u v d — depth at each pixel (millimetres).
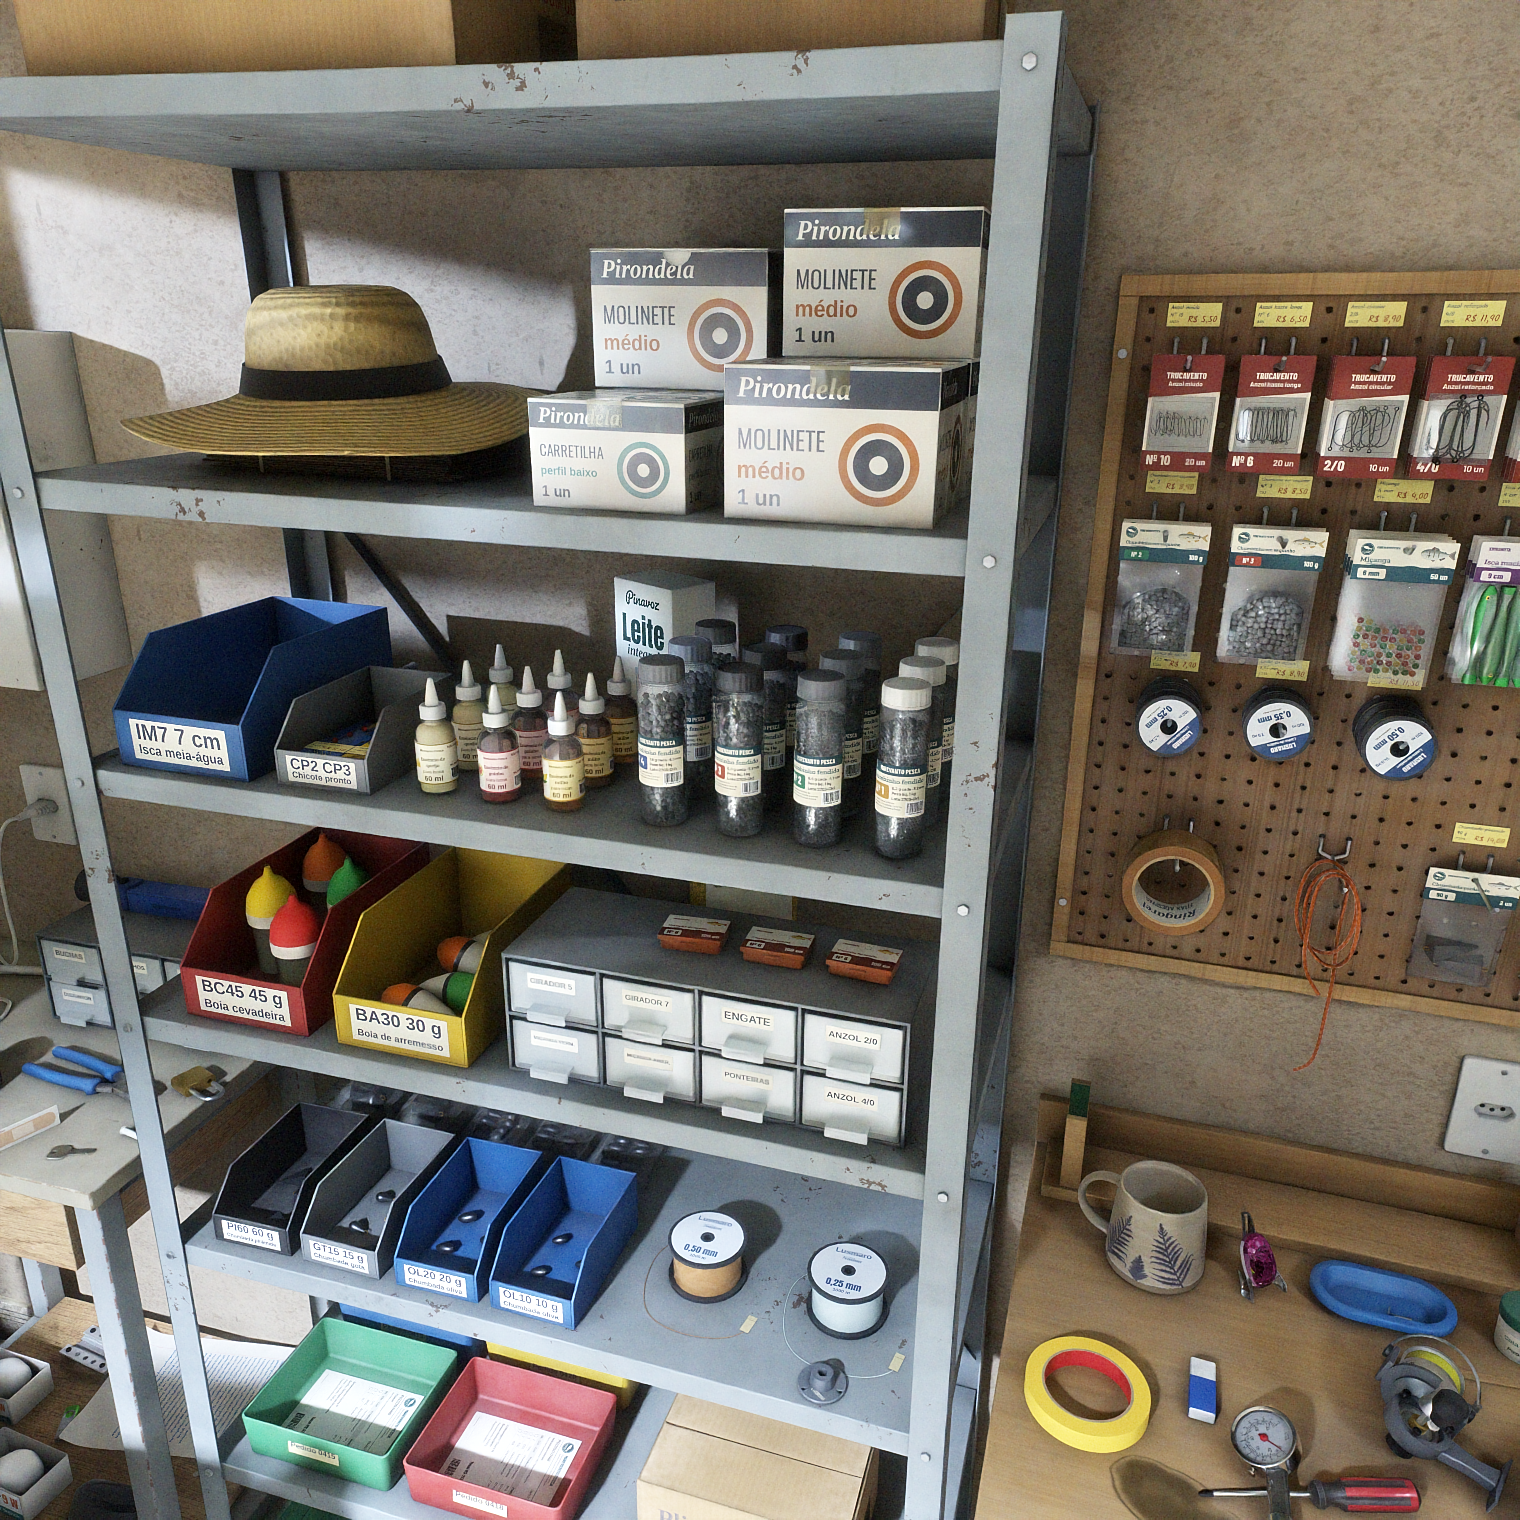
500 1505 1444
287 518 1060
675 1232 1376
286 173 1388
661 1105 1180
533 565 1458
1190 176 1128
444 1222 1456
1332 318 1113
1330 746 1235
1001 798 1174
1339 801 1250
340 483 1125
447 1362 1633
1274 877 1296
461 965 1365
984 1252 1577
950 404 942
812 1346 1294
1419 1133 1366
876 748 1178
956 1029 1026
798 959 1154
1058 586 1283
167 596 1635
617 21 931
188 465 1225
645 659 1067
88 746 1254
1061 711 1327
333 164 1285
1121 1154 1441
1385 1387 1129
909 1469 1204
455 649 1530
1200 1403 1124
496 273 1353
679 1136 1159
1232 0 1077
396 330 1118
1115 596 1248
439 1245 1409
